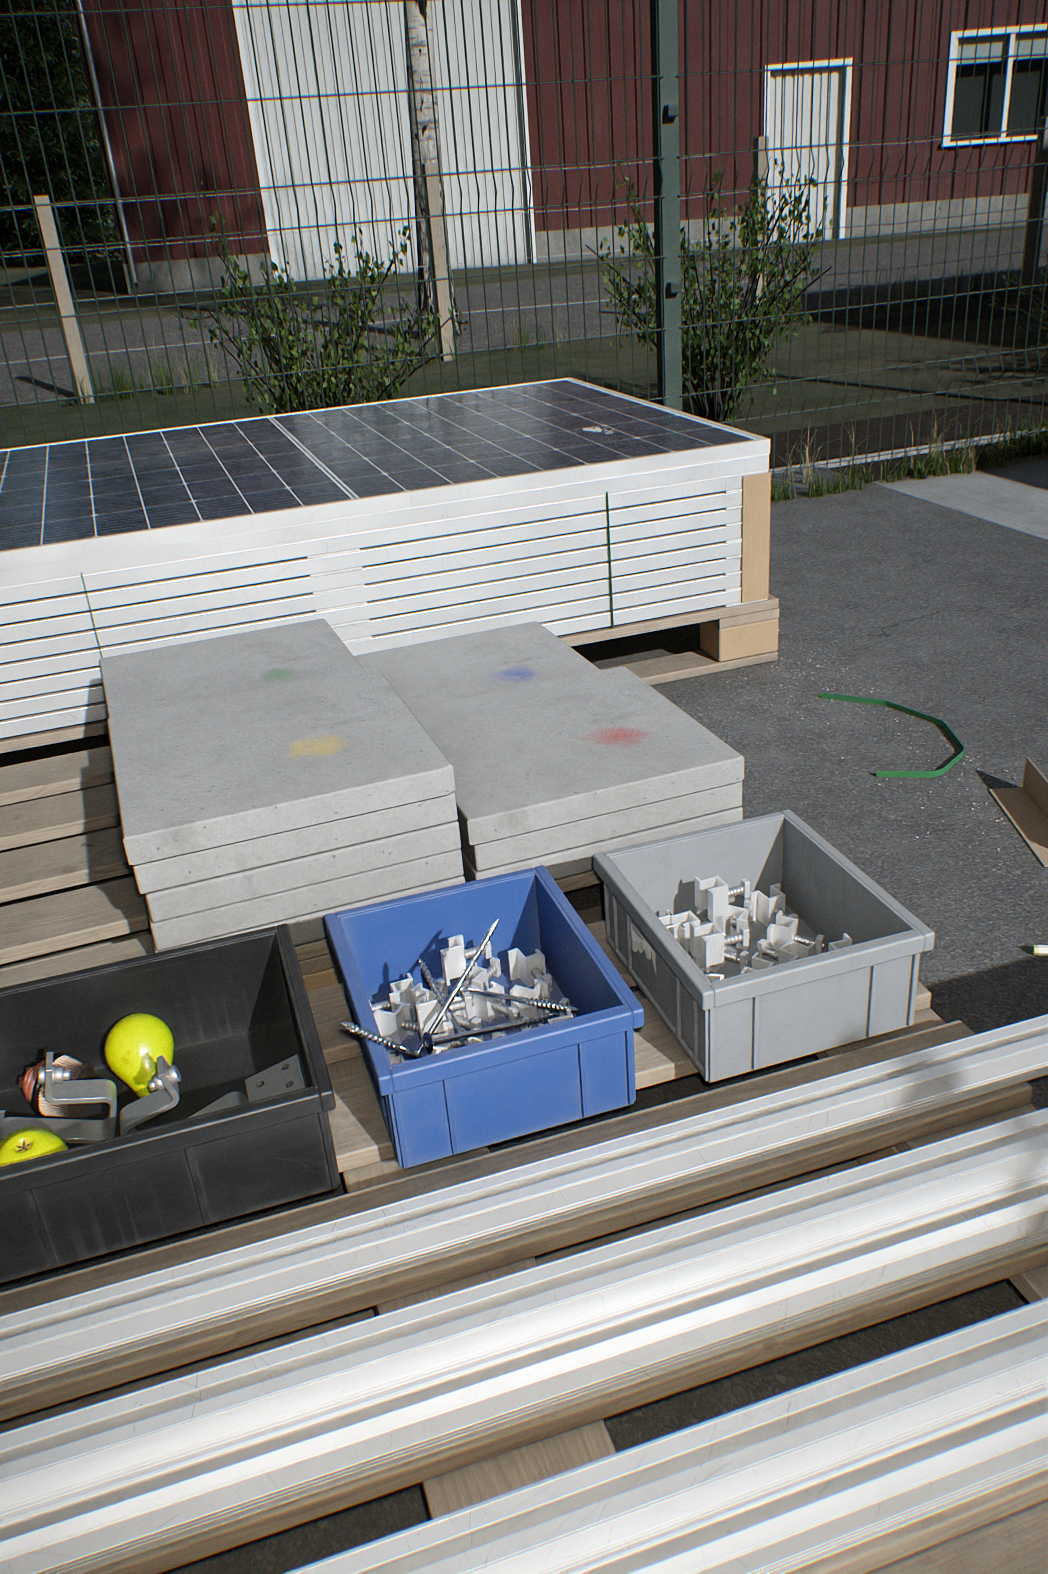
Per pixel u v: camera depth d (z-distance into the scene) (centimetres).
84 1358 98.0
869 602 297.0
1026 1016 151.7
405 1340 89.0
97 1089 119.0
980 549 329.7
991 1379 83.0
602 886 186.9
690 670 260.1
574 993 132.2
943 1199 100.2
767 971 118.3
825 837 195.5
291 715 167.3
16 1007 125.3
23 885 171.2
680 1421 105.9
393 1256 103.9
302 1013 117.5
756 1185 113.0
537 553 238.6
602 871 139.0
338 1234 105.7
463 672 211.4
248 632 214.1
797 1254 97.3
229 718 167.9
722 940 131.9
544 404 304.5
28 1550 81.1
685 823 165.4
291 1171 110.8
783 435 492.7
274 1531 86.9
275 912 148.9
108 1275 106.7
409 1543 75.6
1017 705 236.1
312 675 192.3
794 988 120.9
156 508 229.1
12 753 250.7
